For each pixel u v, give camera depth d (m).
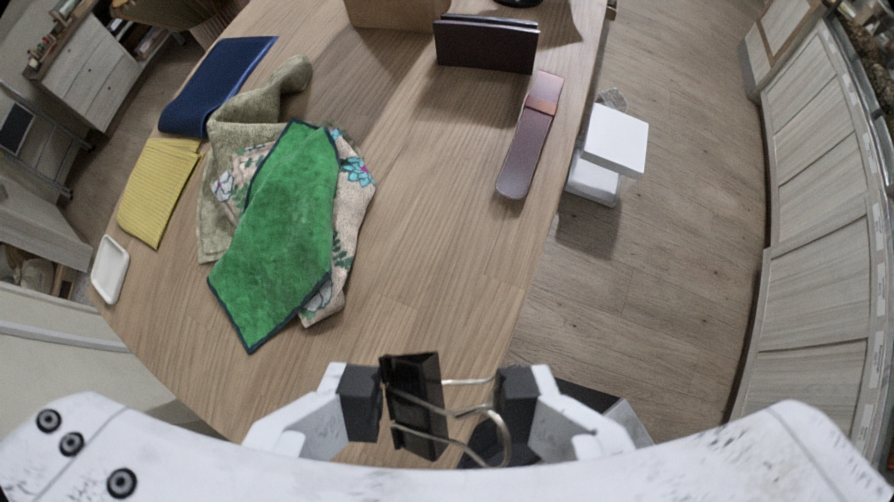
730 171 1.317
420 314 0.336
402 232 0.357
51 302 0.610
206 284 0.357
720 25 1.589
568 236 1.289
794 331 0.781
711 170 1.323
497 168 0.368
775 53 1.073
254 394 0.323
